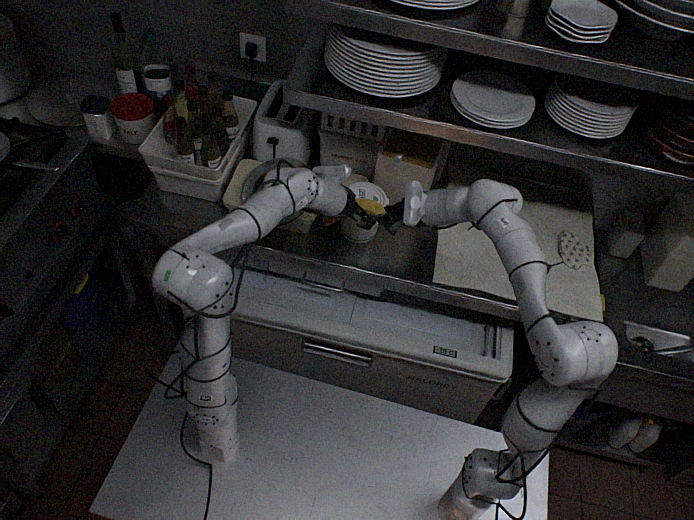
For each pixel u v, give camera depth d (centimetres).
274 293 175.1
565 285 163.4
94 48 192.1
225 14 172.5
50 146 168.5
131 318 246.2
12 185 157.3
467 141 138.8
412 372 176.5
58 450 208.4
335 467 142.2
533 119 141.3
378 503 137.9
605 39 117.8
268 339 179.6
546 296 160.4
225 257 171.9
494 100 139.3
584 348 82.7
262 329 175.6
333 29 133.4
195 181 163.0
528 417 96.6
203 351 95.6
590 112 132.1
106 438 213.1
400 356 169.5
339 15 121.2
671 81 117.0
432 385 180.0
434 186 184.5
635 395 181.3
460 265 164.2
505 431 102.2
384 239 167.6
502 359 167.9
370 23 121.1
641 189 186.3
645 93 152.5
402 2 119.1
